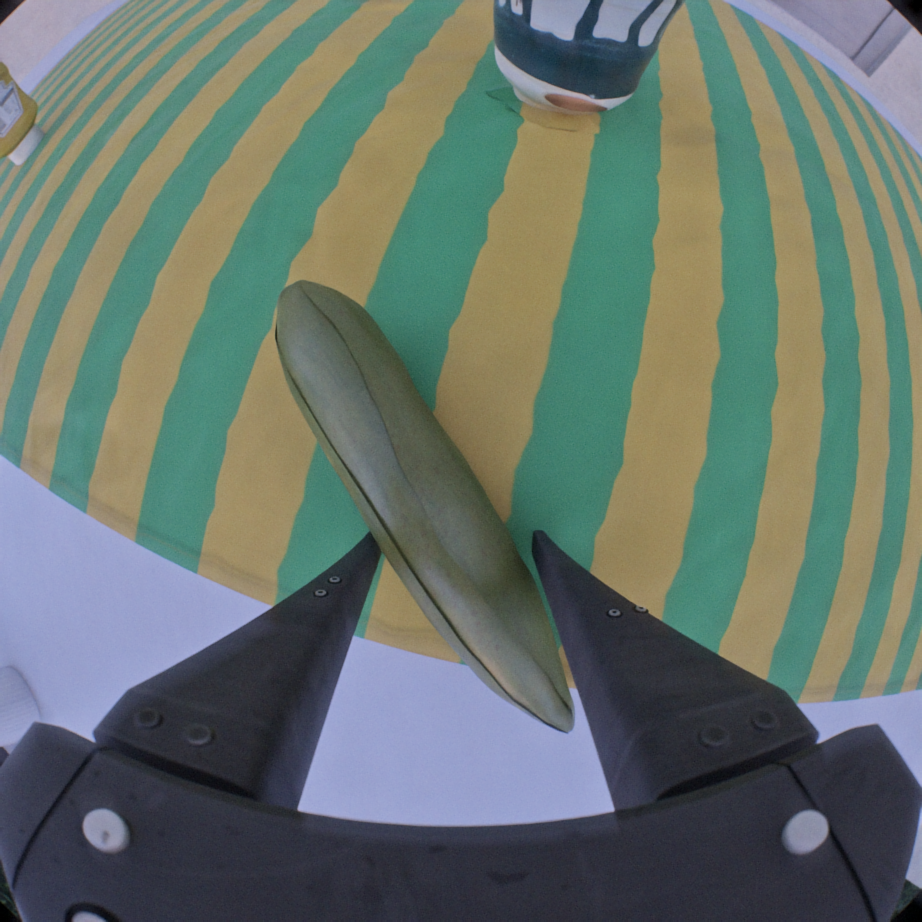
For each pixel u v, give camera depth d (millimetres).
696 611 152
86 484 152
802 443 159
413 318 160
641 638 74
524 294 161
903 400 163
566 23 99
